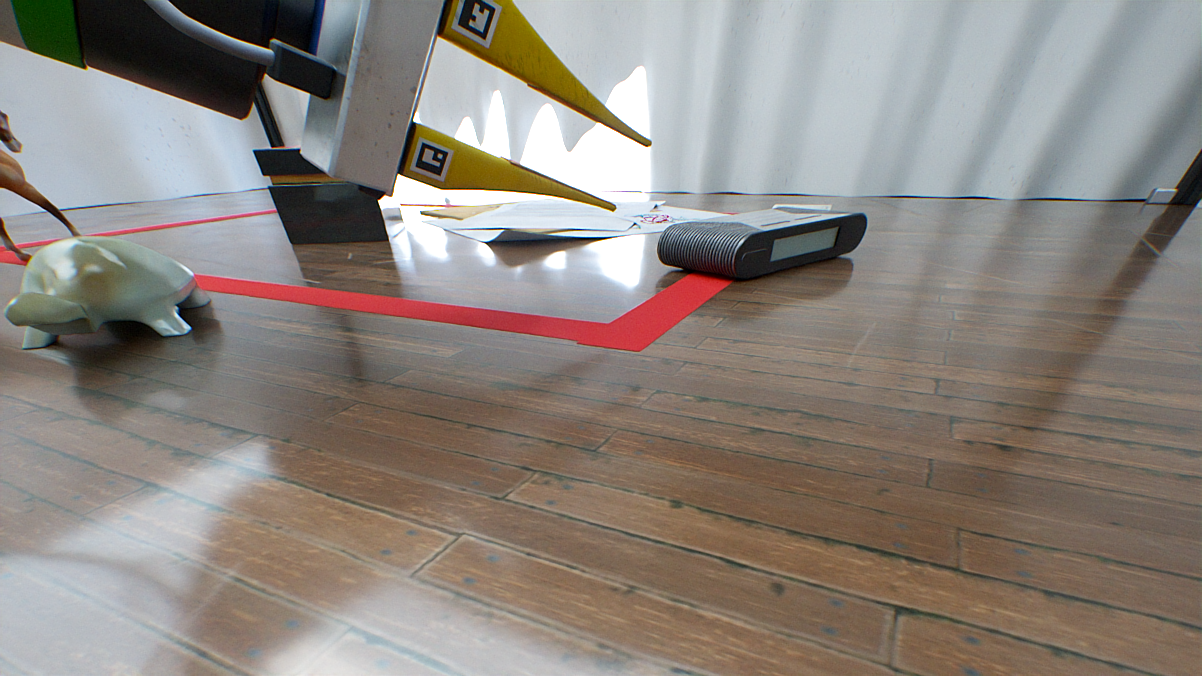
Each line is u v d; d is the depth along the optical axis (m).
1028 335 0.277
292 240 0.559
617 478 0.174
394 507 0.164
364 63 0.178
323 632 0.123
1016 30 0.629
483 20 0.243
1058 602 0.125
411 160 0.276
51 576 0.142
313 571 0.141
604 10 0.782
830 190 0.802
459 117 0.978
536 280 0.404
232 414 0.222
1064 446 0.184
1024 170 0.697
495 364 0.262
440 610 0.128
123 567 0.144
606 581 0.135
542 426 0.206
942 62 0.676
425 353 0.277
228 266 0.477
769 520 0.154
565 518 0.157
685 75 0.797
